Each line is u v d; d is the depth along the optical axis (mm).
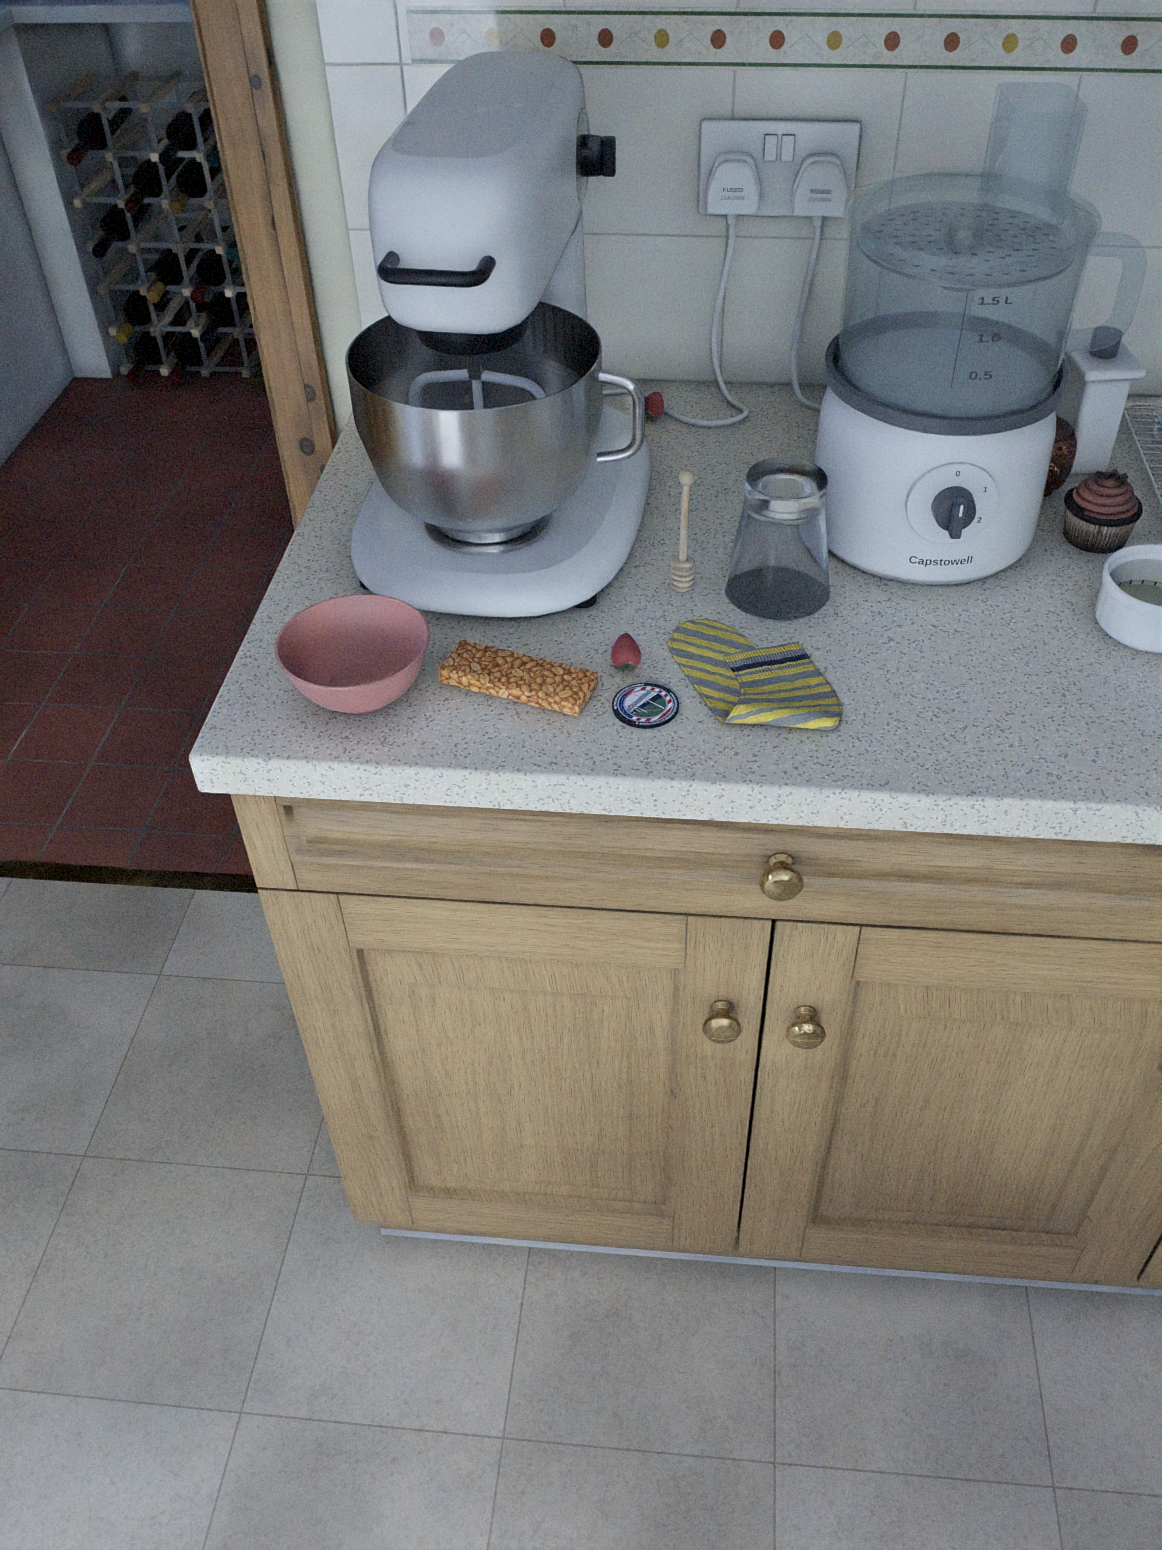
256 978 1970
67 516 2913
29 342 3175
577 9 1157
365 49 1195
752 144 1212
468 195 886
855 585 1119
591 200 1270
